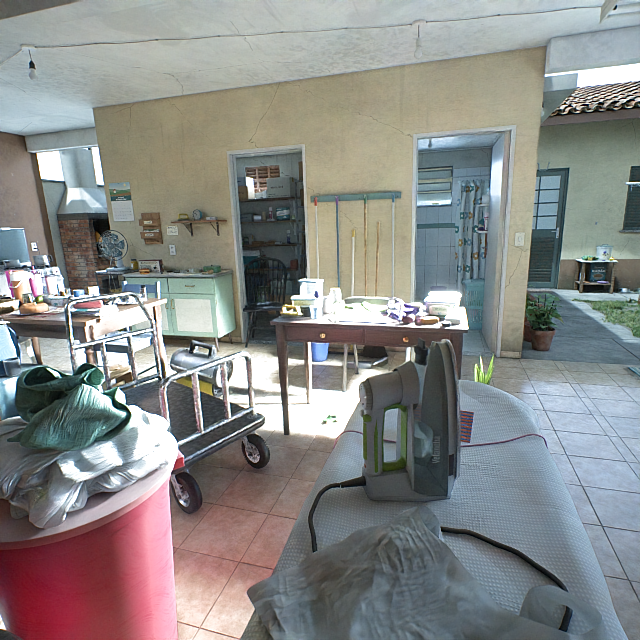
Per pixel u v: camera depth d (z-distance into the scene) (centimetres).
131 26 285.8
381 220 411.5
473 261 582.5
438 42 328.7
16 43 305.7
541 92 349.4
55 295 378.1
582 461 233.6
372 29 302.4
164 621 125.3
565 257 752.2
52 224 648.9
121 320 314.6
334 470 78.8
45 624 102.2
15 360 263.6
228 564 171.0
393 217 402.0
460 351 227.3
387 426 96.8
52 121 527.6
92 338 286.3
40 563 97.0
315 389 346.4
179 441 199.3
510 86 354.7
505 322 400.5
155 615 120.5
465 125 371.2
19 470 95.2
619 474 221.0
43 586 98.9
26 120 518.7
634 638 135.9
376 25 296.4
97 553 102.1
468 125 370.6
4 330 265.5
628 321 521.1
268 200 650.8
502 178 384.7
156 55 335.4
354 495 72.8
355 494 73.1
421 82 373.3
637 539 176.9
